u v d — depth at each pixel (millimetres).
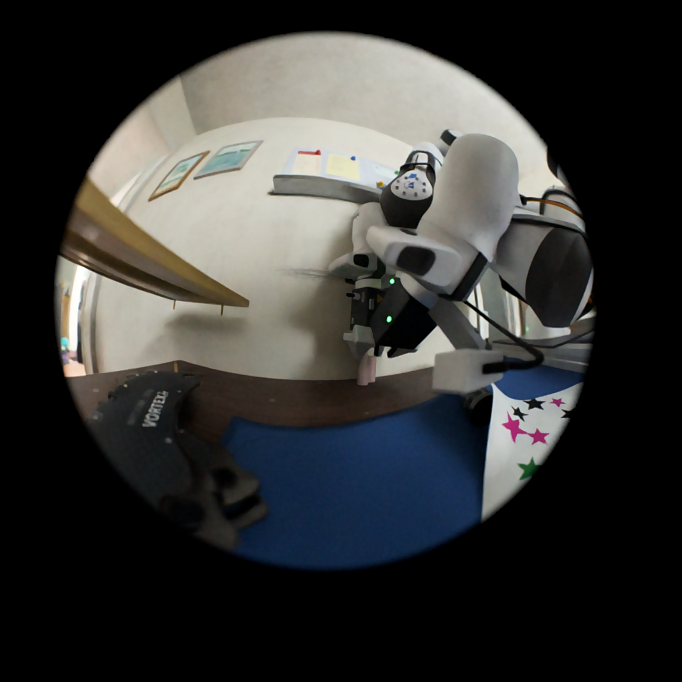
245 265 309
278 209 350
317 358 298
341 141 498
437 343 352
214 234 309
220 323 277
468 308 406
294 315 307
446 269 91
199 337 261
